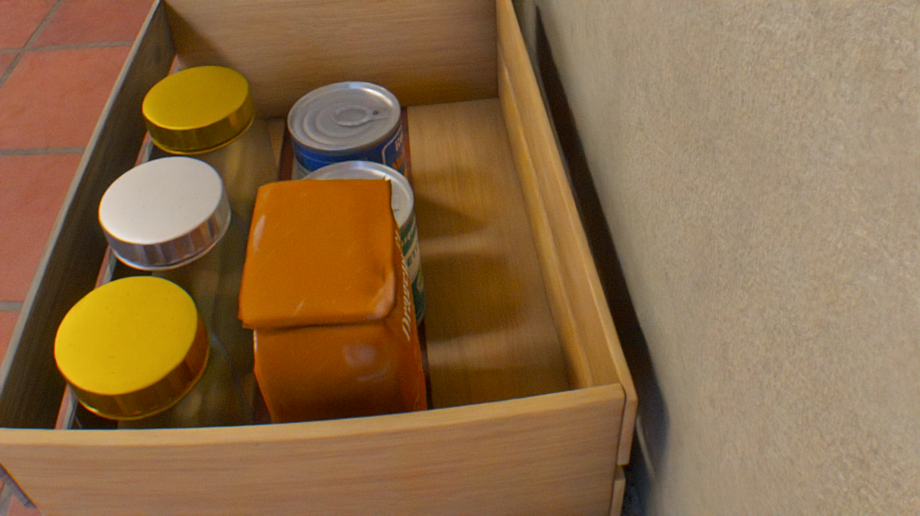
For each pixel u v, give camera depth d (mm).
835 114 150
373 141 446
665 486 292
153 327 289
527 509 298
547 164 404
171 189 362
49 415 282
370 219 303
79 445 233
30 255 458
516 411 262
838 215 150
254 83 577
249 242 289
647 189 302
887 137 132
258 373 269
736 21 201
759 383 193
